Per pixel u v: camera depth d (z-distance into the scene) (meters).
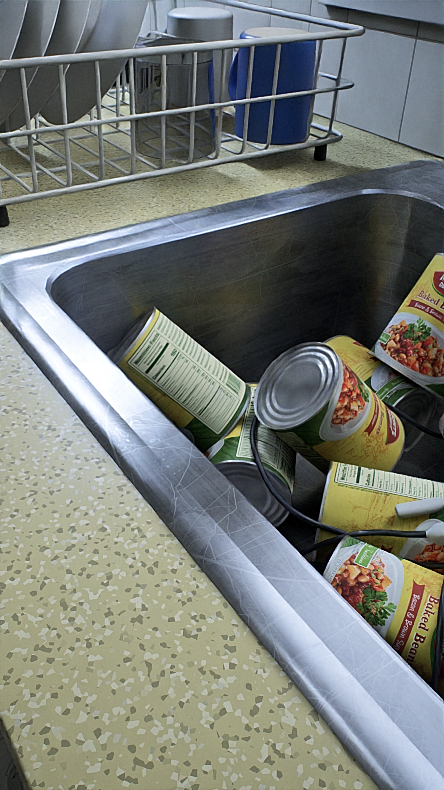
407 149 0.755
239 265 0.592
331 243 0.645
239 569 0.270
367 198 0.643
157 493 0.303
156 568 0.274
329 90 0.658
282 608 0.256
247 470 0.492
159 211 0.588
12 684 0.233
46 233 0.543
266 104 0.656
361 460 0.507
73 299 0.508
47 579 0.269
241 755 0.215
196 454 0.328
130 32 0.628
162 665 0.240
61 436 0.340
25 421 0.349
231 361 0.641
